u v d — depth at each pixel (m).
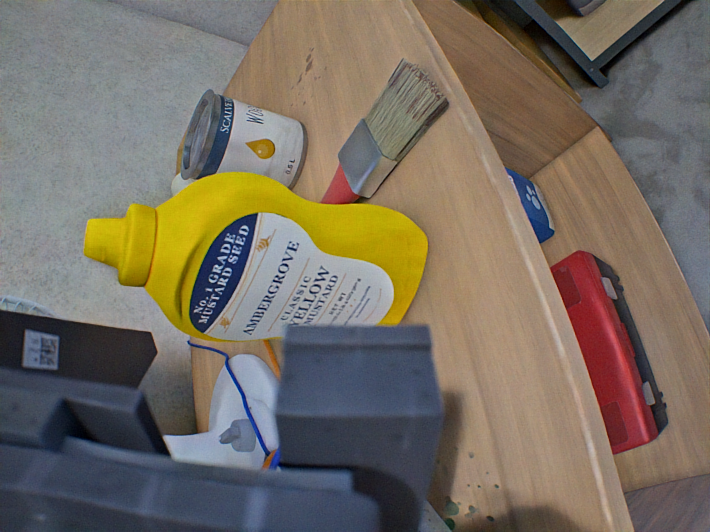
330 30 0.427
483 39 0.682
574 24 0.981
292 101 0.470
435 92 0.268
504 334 0.216
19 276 0.516
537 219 0.954
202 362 0.590
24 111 0.631
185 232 0.184
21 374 0.055
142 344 0.153
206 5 1.011
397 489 0.068
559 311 0.205
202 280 0.194
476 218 0.242
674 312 0.741
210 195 0.191
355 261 0.237
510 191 0.242
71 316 0.549
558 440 0.180
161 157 0.795
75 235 0.609
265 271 0.210
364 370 0.067
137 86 0.839
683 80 0.837
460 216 0.252
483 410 0.218
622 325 0.719
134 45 0.891
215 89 0.991
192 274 0.190
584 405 0.177
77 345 0.109
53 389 0.053
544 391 0.191
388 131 0.291
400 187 0.299
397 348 0.071
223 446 0.392
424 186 0.280
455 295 0.246
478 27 0.658
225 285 0.202
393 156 0.296
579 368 0.191
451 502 0.220
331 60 0.412
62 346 0.101
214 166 0.377
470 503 0.211
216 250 0.192
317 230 0.219
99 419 0.054
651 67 0.906
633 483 0.732
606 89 1.016
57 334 0.099
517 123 0.893
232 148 0.374
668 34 0.868
